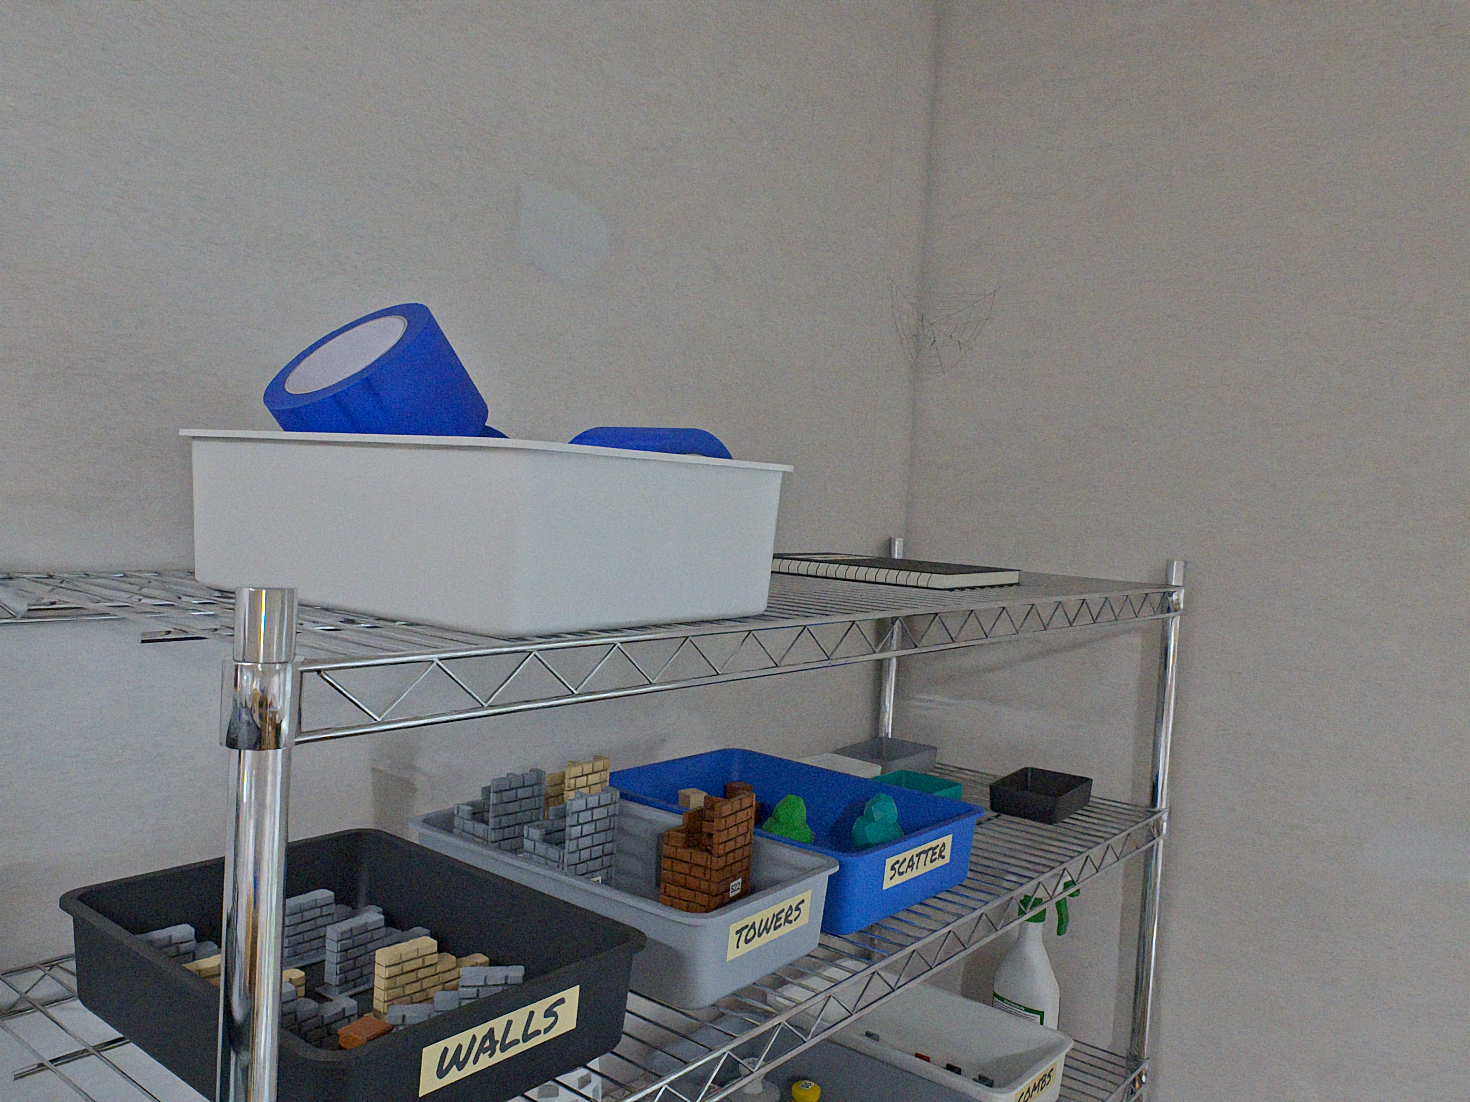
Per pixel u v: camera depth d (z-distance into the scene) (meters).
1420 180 1.284
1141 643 1.478
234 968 0.479
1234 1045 1.407
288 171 0.909
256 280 0.895
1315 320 1.351
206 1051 0.627
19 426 0.774
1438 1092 1.274
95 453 0.813
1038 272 1.565
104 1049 0.699
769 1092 1.255
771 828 0.997
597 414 1.190
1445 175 1.269
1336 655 1.337
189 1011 0.637
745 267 1.360
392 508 0.618
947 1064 1.343
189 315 0.857
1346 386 1.331
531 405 1.120
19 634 0.784
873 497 1.617
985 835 1.240
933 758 1.509
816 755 1.429
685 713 1.335
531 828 0.892
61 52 0.777
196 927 0.801
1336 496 1.337
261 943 0.480
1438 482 1.274
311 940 0.815
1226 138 1.413
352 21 0.942
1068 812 1.319
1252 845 1.394
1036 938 1.401
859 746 1.515
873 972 0.878
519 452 0.570
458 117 1.030
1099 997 1.512
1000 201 1.599
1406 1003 1.293
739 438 1.375
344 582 0.646
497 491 0.571
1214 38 1.422
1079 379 1.529
